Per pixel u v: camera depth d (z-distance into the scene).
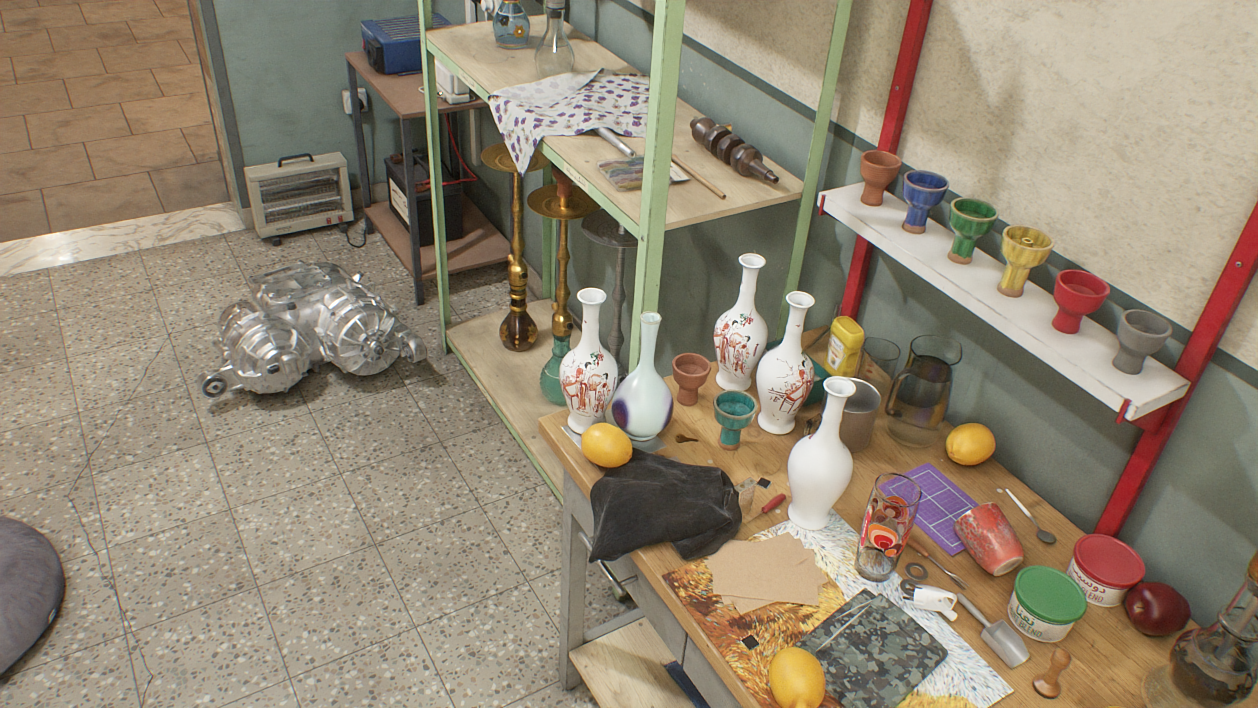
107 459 2.716
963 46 1.618
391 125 3.858
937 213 1.765
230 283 3.462
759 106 2.133
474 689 2.214
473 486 2.736
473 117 3.577
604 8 2.600
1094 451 1.604
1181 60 1.313
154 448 2.764
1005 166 1.608
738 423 1.680
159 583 2.388
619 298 2.401
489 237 3.625
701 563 1.519
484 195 3.764
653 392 1.681
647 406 1.679
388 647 2.288
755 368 1.946
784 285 2.227
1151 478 1.524
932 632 1.443
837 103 1.916
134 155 4.197
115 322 3.228
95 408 2.881
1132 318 1.398
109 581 2.381
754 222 2.264
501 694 2.209
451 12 3.559
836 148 1.953
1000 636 1.447
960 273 1.598
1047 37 1.478
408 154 3.095
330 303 2.978
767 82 2.087
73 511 2.553
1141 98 1.375
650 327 1.614
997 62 1.568
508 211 3.590
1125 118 1.404
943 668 1.393
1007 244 1.497
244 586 2.399
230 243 3.678
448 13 3.588
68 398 2.908
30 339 3.122
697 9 2.237
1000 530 1.520
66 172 4.031
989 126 1.615
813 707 1.291
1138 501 1.556
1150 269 1.432
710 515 1.555
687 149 2.101
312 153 3.749
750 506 1.612
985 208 1.605
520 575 2.491
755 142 2.180
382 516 2.619
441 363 3.179
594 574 2.511
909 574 1.531
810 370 1.713
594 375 1.655
